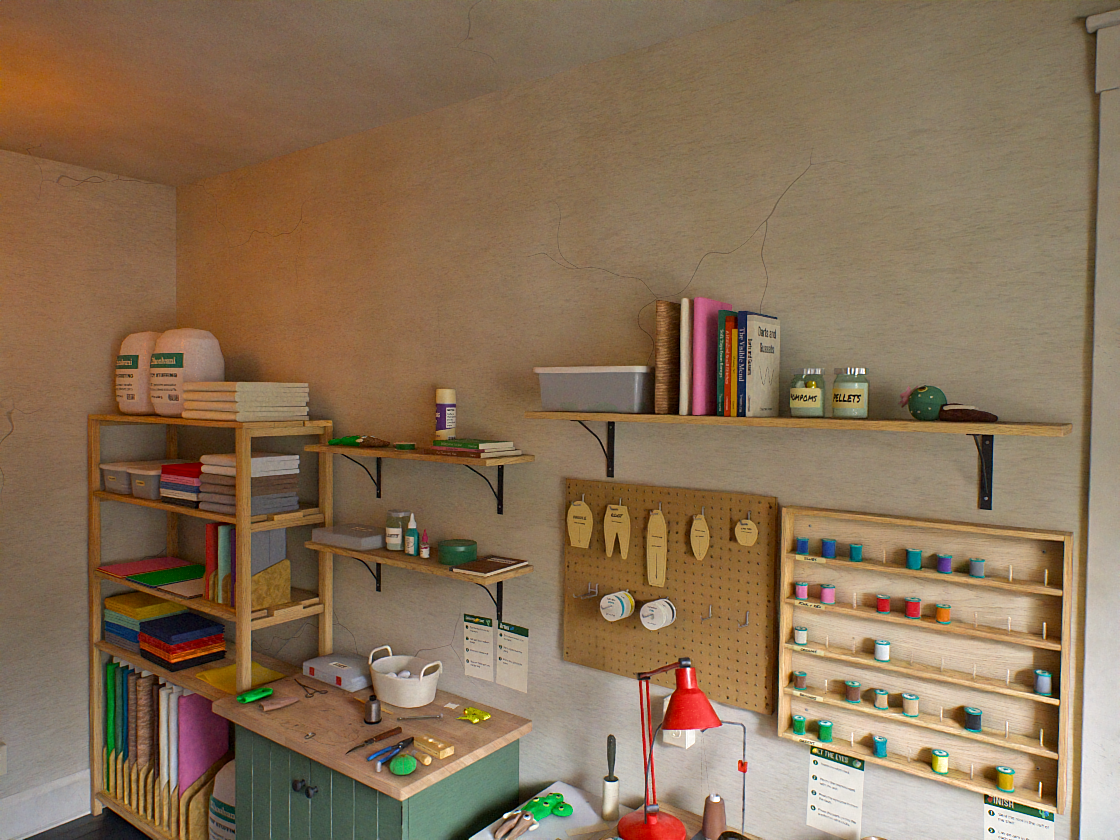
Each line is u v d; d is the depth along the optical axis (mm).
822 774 1883
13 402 3177
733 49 1991
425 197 2672
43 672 3287
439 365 2645
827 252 1857
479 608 2552
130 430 3544
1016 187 1621
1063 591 1532
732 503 1987
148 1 1922
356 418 2912
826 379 1863
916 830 1759
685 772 2107
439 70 2317
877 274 1789
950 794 1715
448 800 2180
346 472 2952
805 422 1680
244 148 3082
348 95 2519
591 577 2253
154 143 3030
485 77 2365
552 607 2371
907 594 1755
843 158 1831
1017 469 1628
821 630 1873
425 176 2671
